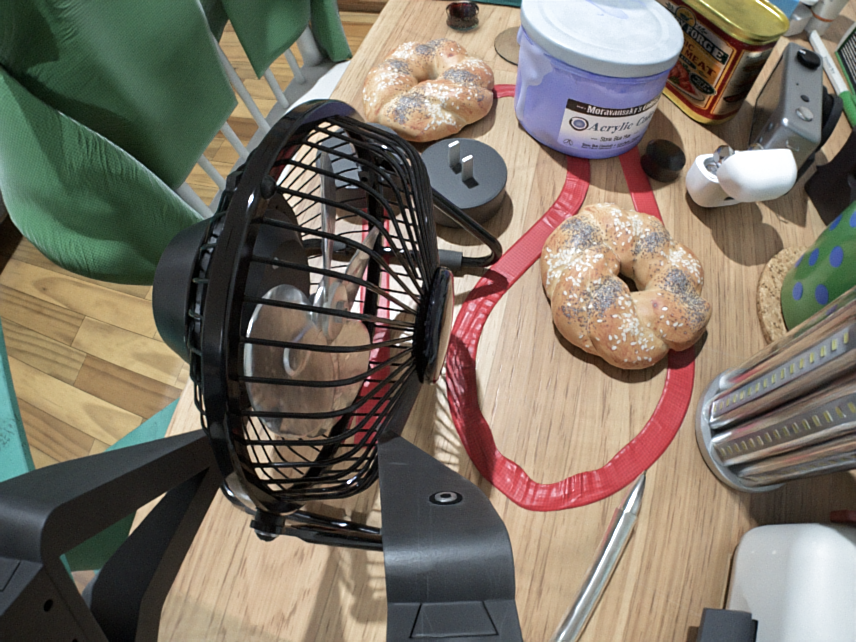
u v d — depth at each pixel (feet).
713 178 0.781
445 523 0.233
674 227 0.863
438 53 0.973
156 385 3.334
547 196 0.904
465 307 0.811
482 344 0.784
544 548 0.646
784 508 0.634
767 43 0.757
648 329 0.697
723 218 0.868
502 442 0.715
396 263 0.856
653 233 0.750
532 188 0.913
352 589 0.634
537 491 0.680
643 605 0.598
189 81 1.644
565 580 0.624
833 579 0.410
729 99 0.894
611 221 0.769
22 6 0.965
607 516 0.658
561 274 0.756
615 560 0.583
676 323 0.688
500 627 0.194
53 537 0.214
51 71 1.113
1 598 0.182
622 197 0.896
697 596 0.594
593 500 0.668
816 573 0.421
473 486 0.283
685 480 0.670
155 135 1.528
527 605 0.613
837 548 0.425
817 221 0.859
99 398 3.305
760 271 0.815
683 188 0.902
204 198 4.061
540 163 0.940
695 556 0.620
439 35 1.141
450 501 0.260
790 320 0.722
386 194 0.877
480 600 0.209
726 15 0.767
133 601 0.285
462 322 0.800
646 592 0.606
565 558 0.637
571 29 0.743
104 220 1.450
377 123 0.952
